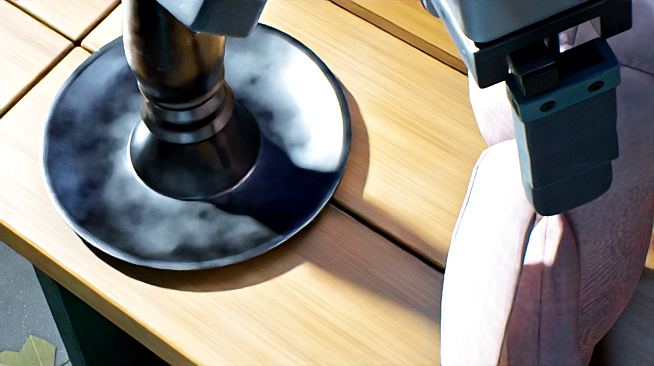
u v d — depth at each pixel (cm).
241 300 75.7
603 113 47.3
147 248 77.5
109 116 83.1
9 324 187.6
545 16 43.9
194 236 77.9
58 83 85.3
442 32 80.3
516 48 44.8
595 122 47.6
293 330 74.3
